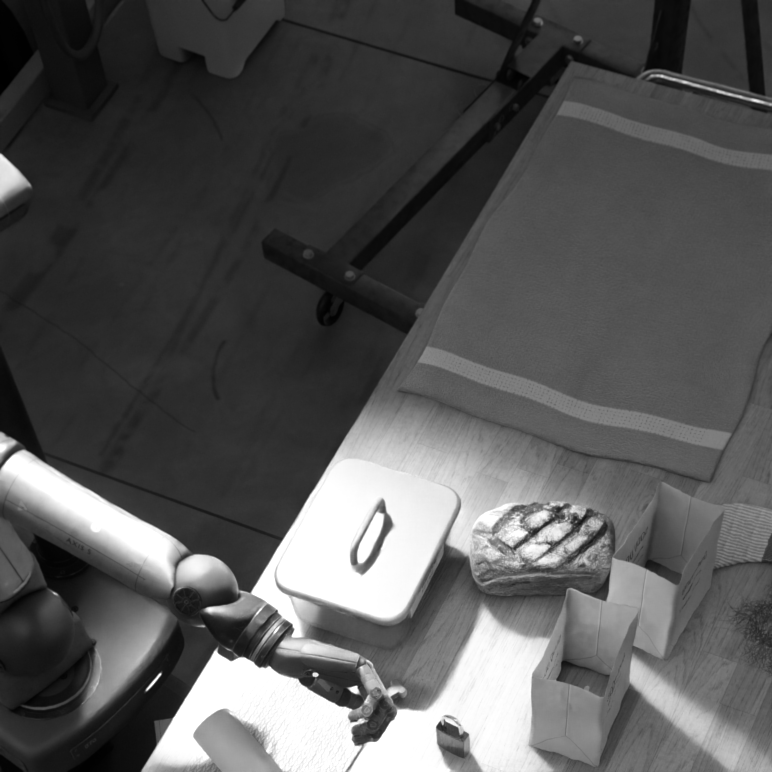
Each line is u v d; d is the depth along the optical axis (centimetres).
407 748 183.8
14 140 358.1
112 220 346.2
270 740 184.3
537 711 176.4
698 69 362.6
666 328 212.5
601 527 187.3
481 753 183.2
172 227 344.8
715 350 210.4
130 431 318.7
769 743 182.7
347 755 183.0
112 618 214.9
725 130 229.2
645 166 226.7
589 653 184.5
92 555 169.1
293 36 371.9
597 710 171.4
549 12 373.1
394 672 188.8
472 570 188.8
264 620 168.1
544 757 182.7
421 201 332.0
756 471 201.3
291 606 193.7
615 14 372.0
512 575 187.1
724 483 200.5
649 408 206.2
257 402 321.4
